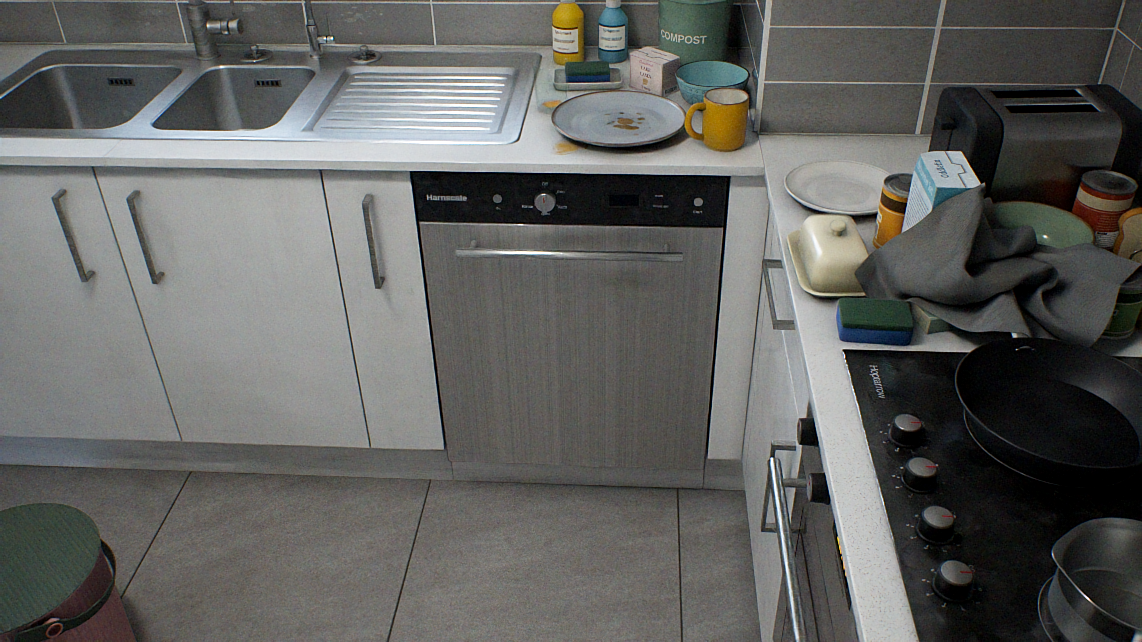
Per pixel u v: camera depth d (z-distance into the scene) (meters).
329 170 1.863
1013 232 1.379
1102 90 1.562
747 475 2.100
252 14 2.317
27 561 1.755
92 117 2.333
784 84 1.834
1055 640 0.927
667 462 2.233
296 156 1.844
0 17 2.362
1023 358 1.245
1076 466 1.051
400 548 2.203
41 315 2.109
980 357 1.228
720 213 1.857
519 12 2.273
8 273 2.051
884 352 1.303
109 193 1.924
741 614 2.039
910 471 1.083
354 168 1.834
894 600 0.974
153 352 2.153
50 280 2.054
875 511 1.074
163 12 2.329
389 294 2.018
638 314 2.005
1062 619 0.917
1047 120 1.482
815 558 1.303
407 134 1.913
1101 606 0.950
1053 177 1.517
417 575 2.138
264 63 2.252
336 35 2.333
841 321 1.322
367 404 2.192
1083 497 1.079
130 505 2.327
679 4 2.049
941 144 1.609
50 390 2.231
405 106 2.054
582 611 2.052
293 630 2.024
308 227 1.938
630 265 1.939
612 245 1.916
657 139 1.816
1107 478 1.081
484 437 2.226
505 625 2.026
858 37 1.775
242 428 2.259
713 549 2.186
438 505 2.311
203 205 1.925
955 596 0.959
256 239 1.962
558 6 2.165
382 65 2.229
